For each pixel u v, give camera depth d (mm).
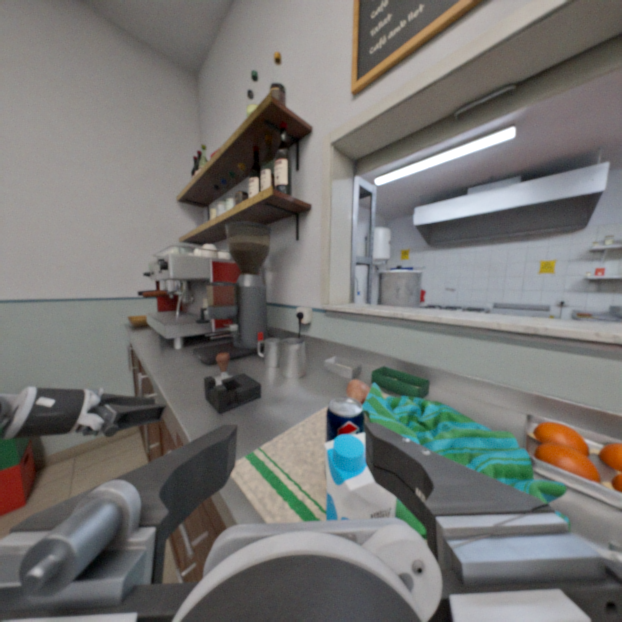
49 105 1316
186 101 1808
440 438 372
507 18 498
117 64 1504
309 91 958
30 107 1269
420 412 451
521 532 65
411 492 101
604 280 2606
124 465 1458
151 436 1183
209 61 1653
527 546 61
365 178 2758
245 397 551
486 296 3416
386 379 638
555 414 488
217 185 1442
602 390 448
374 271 4246
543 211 2887
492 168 2490
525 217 3012
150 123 1658
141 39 1576
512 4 498
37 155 1302
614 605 55
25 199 1286
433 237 3848
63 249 1408
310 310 1042
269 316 1324
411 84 651
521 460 321
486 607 51
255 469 353
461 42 569
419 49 640
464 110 686
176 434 655
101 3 1376
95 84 1441
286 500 303
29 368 1354
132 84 1567
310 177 993
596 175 2103
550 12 456
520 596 53
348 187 987
